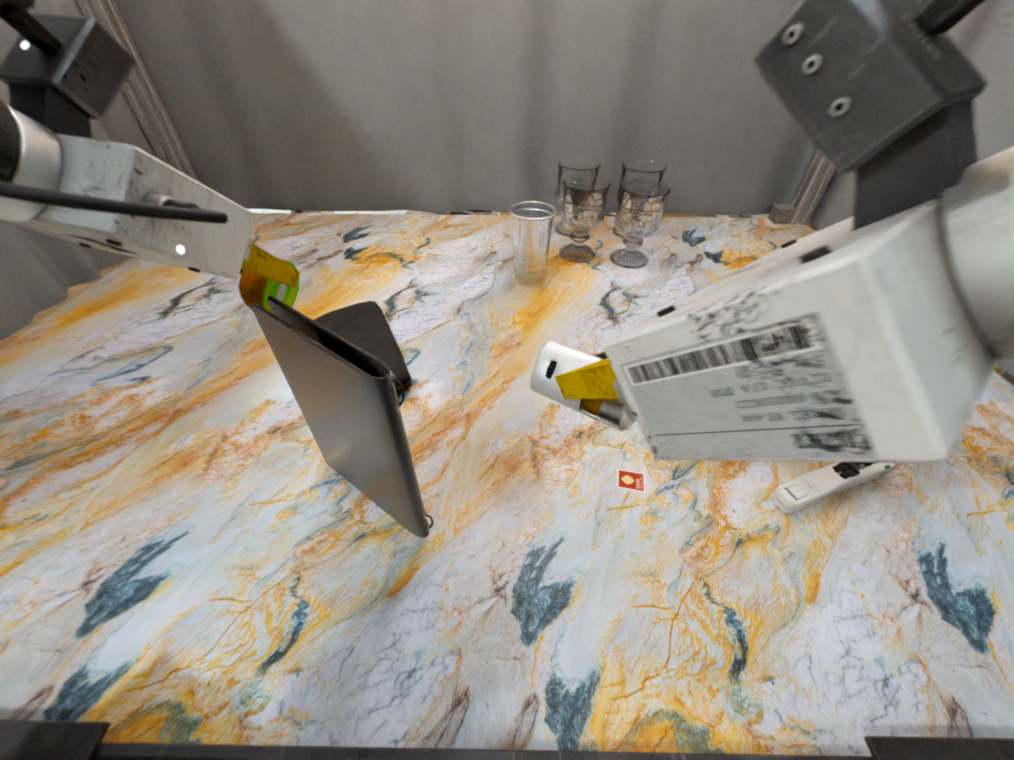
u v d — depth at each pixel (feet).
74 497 1.469
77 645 1.137
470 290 2.505
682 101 2.881
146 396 1.837
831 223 3.084
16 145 0.619
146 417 1.746
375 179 3.240
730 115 2.915
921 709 1.044
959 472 1.565
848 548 1.348
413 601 1.224
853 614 1.204
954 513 1.441
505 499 1.472
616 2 2.527
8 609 1.202
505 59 2.724
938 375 0.280
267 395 1.845
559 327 2.232
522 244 2.395
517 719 1.026
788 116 2.914
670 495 1.487
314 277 2.610
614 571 1.290
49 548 1.334
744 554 1.332
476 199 3.382
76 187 0.672
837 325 0.281
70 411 1.769
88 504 1.449
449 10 2.583
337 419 1.183
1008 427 1.730
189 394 1.847
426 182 3.228
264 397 1.836
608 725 1.019
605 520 1.415
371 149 3.098
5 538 1.358
